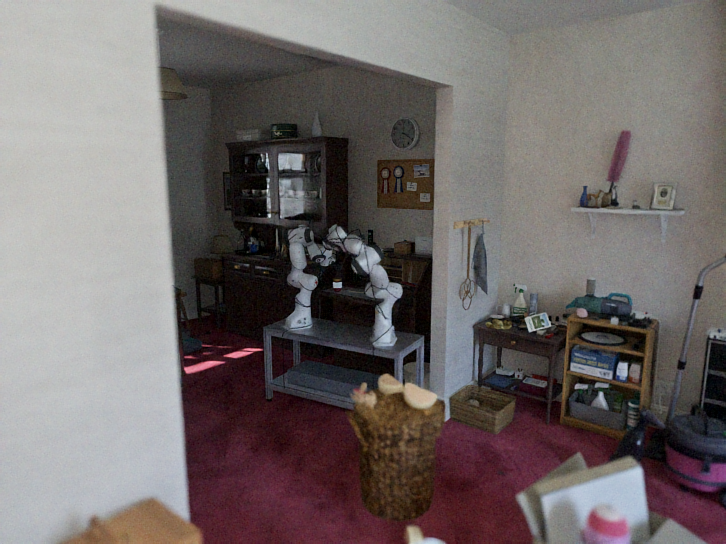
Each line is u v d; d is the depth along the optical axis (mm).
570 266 3625
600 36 3306
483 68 3410
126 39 1579
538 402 3801
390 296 3350
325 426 3437
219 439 3268
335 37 2290
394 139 4351
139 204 1668
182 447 1898
